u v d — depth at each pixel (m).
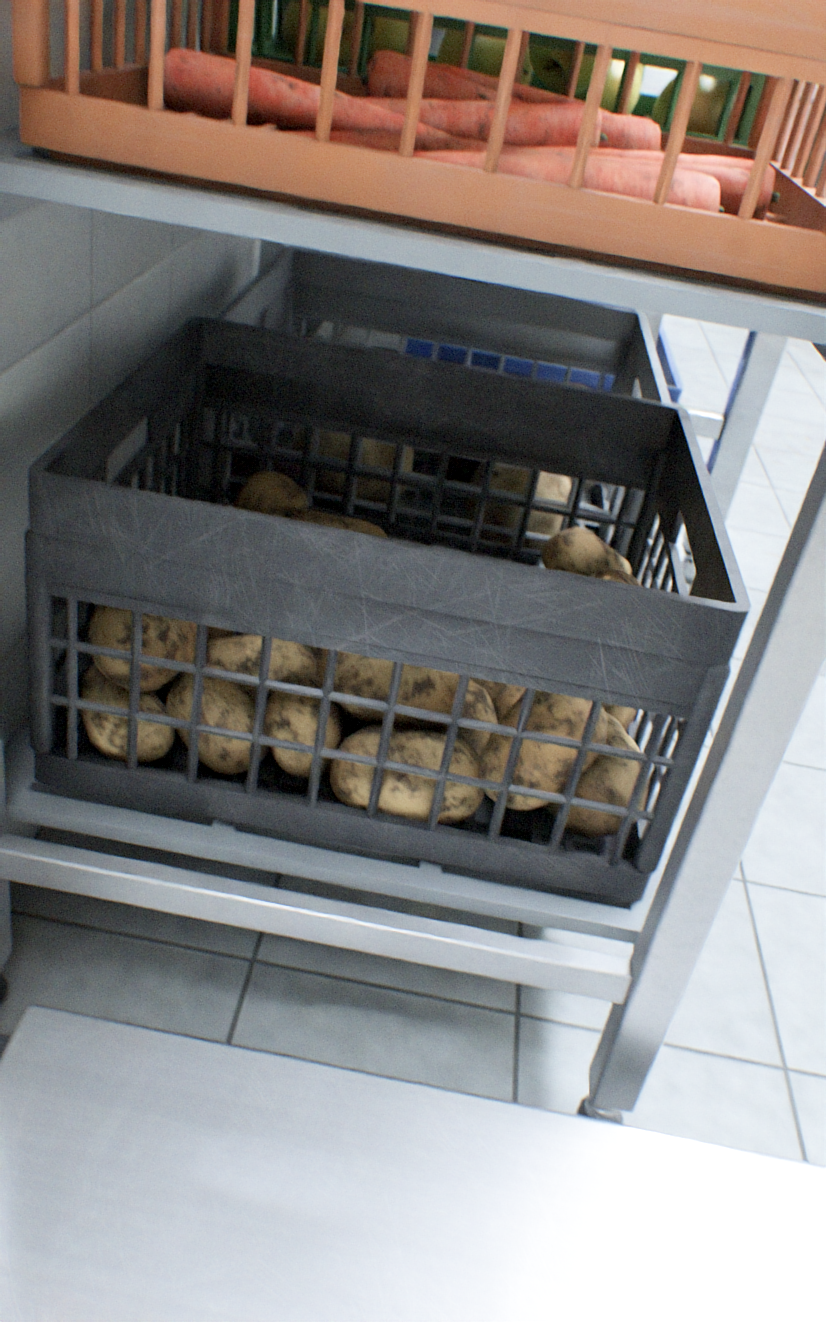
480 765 0.698
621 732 0.724
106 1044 0.657
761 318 0.493
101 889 0.688
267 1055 0.667
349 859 0.699
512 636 0.612
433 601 0.606
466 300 1.222
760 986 0.879
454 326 1.239
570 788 0.660
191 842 0.692
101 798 0.715
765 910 0.956
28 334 0.690
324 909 0.680
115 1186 0.585
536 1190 0.619
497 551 1.081
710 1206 0.627
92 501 0.600
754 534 1.658
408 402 0.895
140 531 0.605
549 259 0.502
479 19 0.464
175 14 0.689
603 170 0.507
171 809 0.704
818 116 0.645
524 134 0.651
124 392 0.722
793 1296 0.590
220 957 0.821
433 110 0.656
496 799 0.687
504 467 1.043
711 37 0.457
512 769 0.658
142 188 0.497
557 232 0.502
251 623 0.628
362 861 0.700
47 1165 0.589
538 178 0.508
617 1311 0.569
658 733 0.632
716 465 1.389
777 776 1.130
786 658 0.541
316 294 1.239
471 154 0.516
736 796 0.586
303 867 0.692
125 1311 0.533
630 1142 0.655
